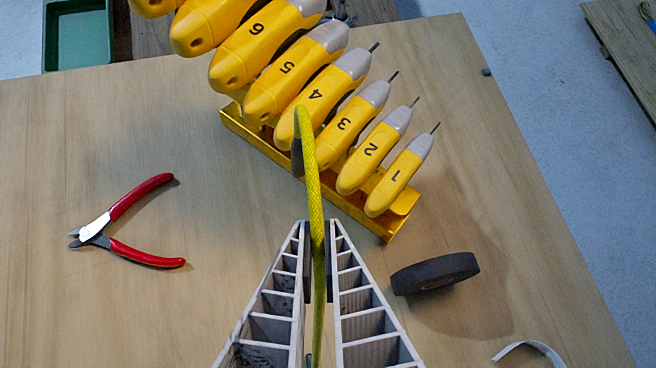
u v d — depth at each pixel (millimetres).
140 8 315
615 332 491
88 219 514
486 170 570
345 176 372
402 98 611
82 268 490
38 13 1542
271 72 359
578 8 1694
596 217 1321
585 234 1296
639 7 1616
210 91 599
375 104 390
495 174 568
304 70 364
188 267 496
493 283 507
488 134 593
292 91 366
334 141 368
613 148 1430
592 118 1476
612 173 1389
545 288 508
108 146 556
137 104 584
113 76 601
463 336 480
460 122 599
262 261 504
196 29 321
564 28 1645
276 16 356
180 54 333
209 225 519
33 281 481
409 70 633
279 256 139
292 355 100
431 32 666
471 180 562
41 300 473
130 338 462
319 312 177
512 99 1492
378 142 386
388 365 109
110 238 492
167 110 583
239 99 488
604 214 1327
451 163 571
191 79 606
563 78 1543
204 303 481
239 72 340
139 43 965
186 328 469
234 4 334
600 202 1344
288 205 535
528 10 1675
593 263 1259
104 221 501
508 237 532
